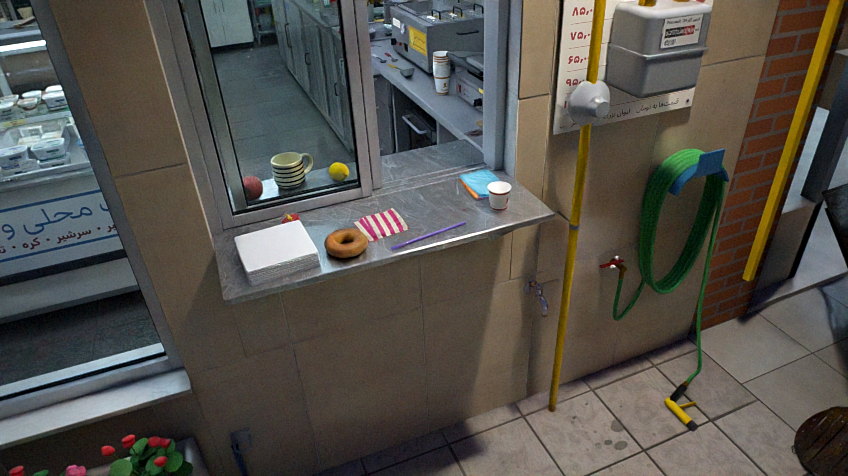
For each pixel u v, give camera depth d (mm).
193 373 1561
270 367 1652
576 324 2097
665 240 2052
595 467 1941
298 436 1839
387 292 1677
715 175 1871
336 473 1966
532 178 1669
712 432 2035
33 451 1488
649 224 1871
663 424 2076
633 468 1931
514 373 2104
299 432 1832
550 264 1882
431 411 2031
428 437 2076
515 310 1930
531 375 2149
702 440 2009
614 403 2169
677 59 1441
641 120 1718
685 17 1383
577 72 1527
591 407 2157
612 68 1526
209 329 1508
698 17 1398
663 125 1763
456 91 2430
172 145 1237
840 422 1923
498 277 1821
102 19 1069
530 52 1457
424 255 1660
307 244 1329
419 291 1723
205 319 1488
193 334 1497
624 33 1450
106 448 1397
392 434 2014
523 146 1599
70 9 1041
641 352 2363
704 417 2093
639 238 1989
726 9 1628
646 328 2287
